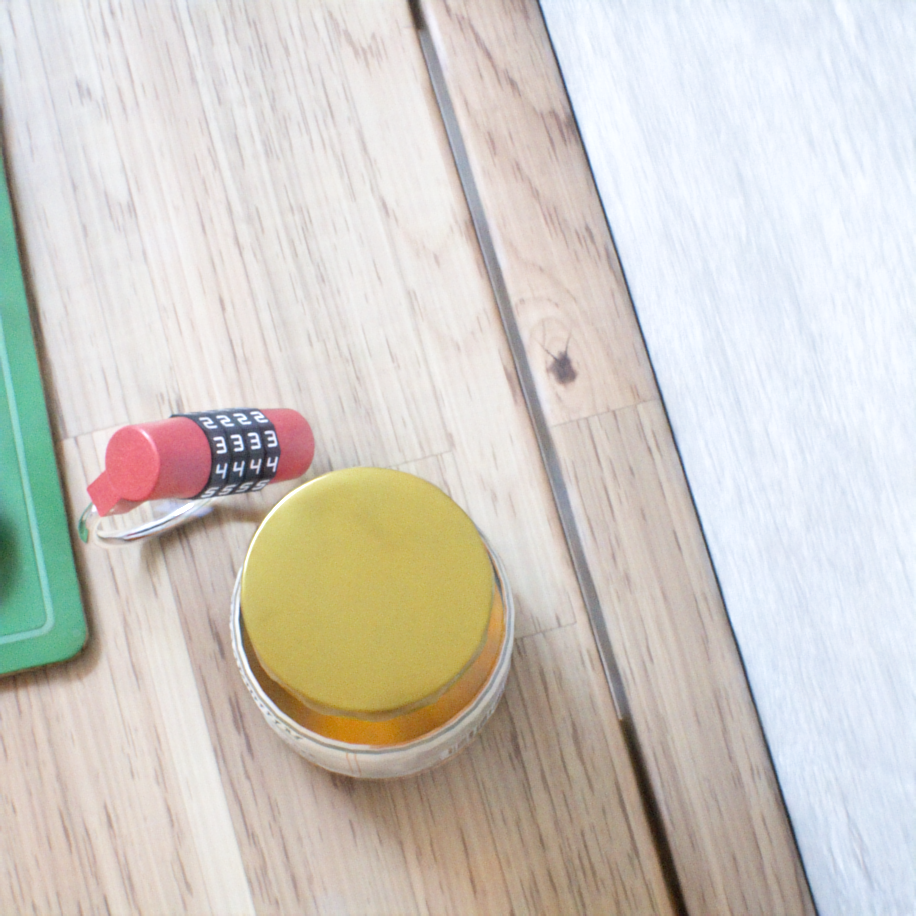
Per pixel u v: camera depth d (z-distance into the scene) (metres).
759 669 0.645
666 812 0.653
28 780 0.655
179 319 0.686
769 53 0.457
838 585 0.521
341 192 0.695
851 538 0.497
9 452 0.670
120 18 0.709
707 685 0.661
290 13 0.709
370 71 0.704
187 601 0.667
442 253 0.691
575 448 0.677
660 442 0.677
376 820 0.652
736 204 0.522
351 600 0.569
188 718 0.659
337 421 0.679
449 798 0.653
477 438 0.678
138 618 0.666
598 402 0.680
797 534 0.550
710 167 0.539
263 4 0.709
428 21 0.710
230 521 0.672
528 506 0.673
